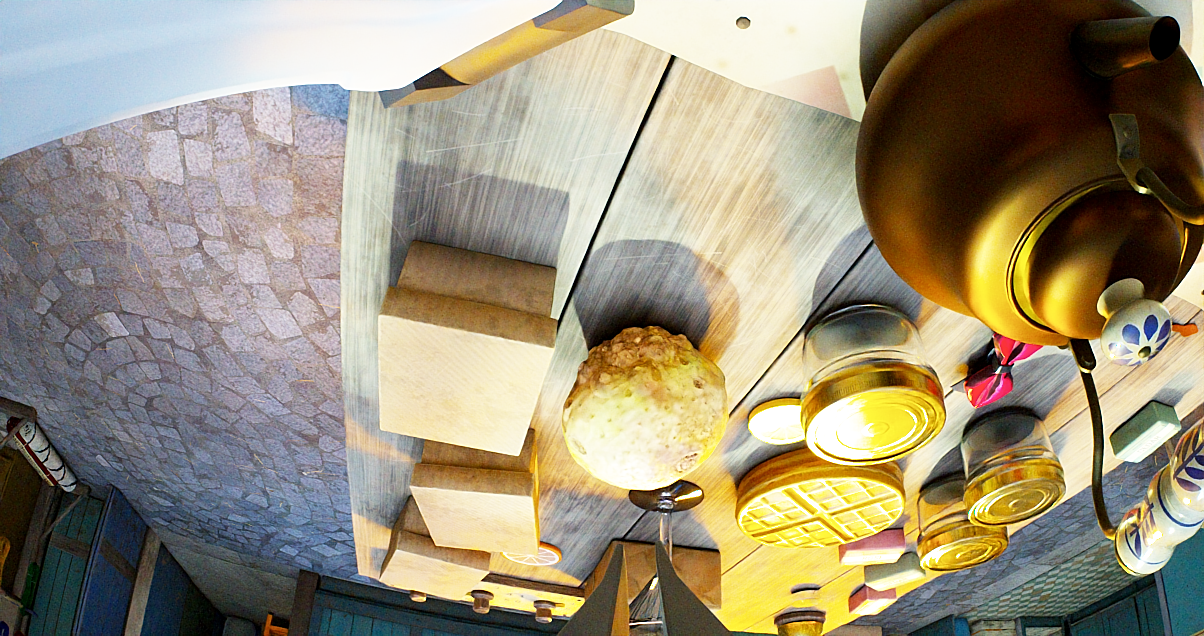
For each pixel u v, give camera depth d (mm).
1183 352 486
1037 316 282
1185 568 2283
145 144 1172
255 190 1327
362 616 3513
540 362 426
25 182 1182
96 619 2544
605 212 420
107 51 54
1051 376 531
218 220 1392
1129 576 3563
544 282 445
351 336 520
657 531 814
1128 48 166
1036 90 220
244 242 1460
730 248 436
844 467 610
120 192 1279
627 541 834
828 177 381
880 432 461
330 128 1205
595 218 418
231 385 1988
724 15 297
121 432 2309
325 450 2320
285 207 1376
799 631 1078
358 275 462
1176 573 2330
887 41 299
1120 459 656
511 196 404
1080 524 2764
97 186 1247
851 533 715
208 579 4026
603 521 794
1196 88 208
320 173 1301
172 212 1356
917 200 286
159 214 1357
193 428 2242
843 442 474
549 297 440
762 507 665
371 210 411
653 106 350
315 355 1845
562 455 667
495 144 371
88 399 2101
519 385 447
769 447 644
